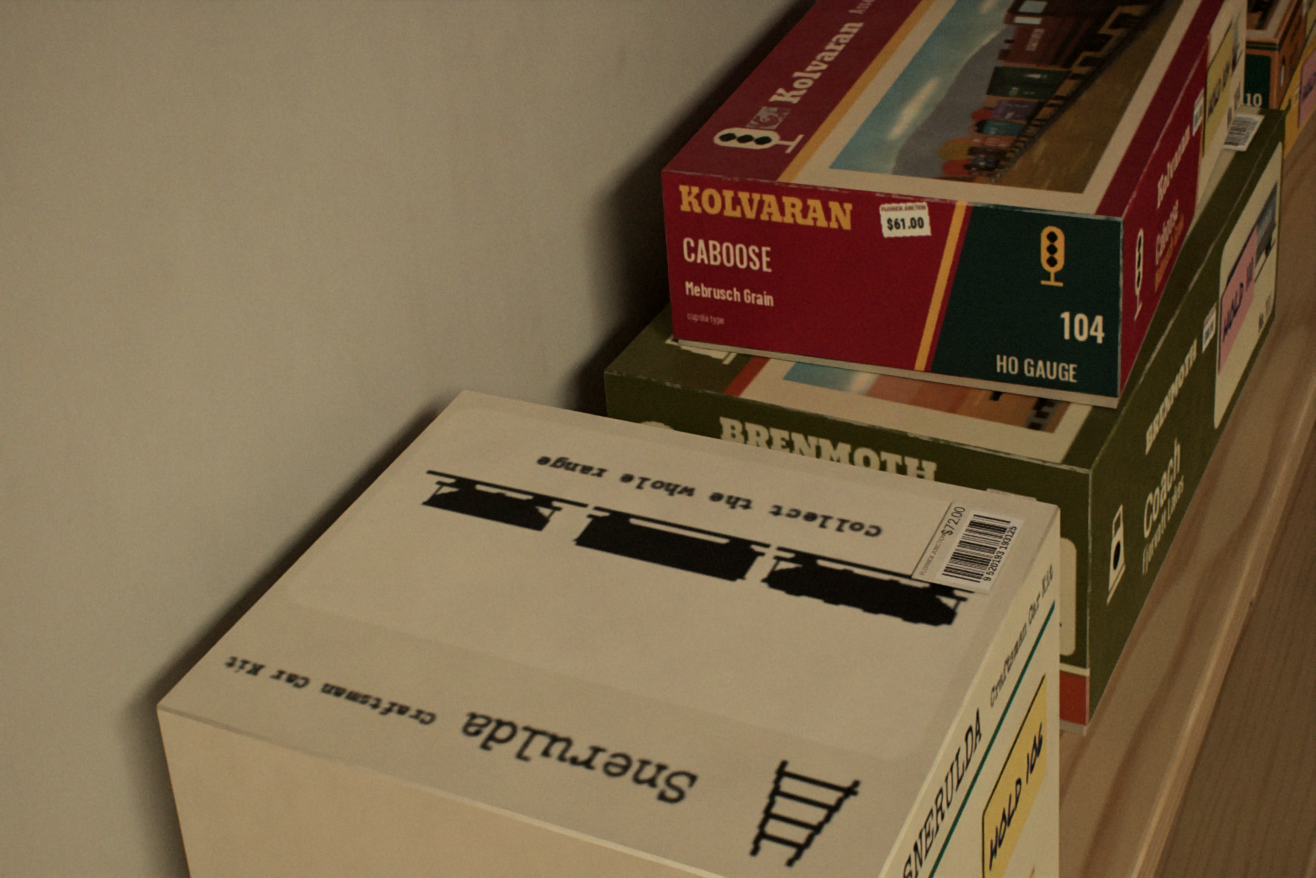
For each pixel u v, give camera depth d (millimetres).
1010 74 760
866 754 488
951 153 704
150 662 580
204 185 576
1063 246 659
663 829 473
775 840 465
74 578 547
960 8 828
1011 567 548
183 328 576
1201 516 793
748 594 550
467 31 693
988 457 664
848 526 573
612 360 823
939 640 523
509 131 727
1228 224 791
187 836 552
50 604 540
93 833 567
